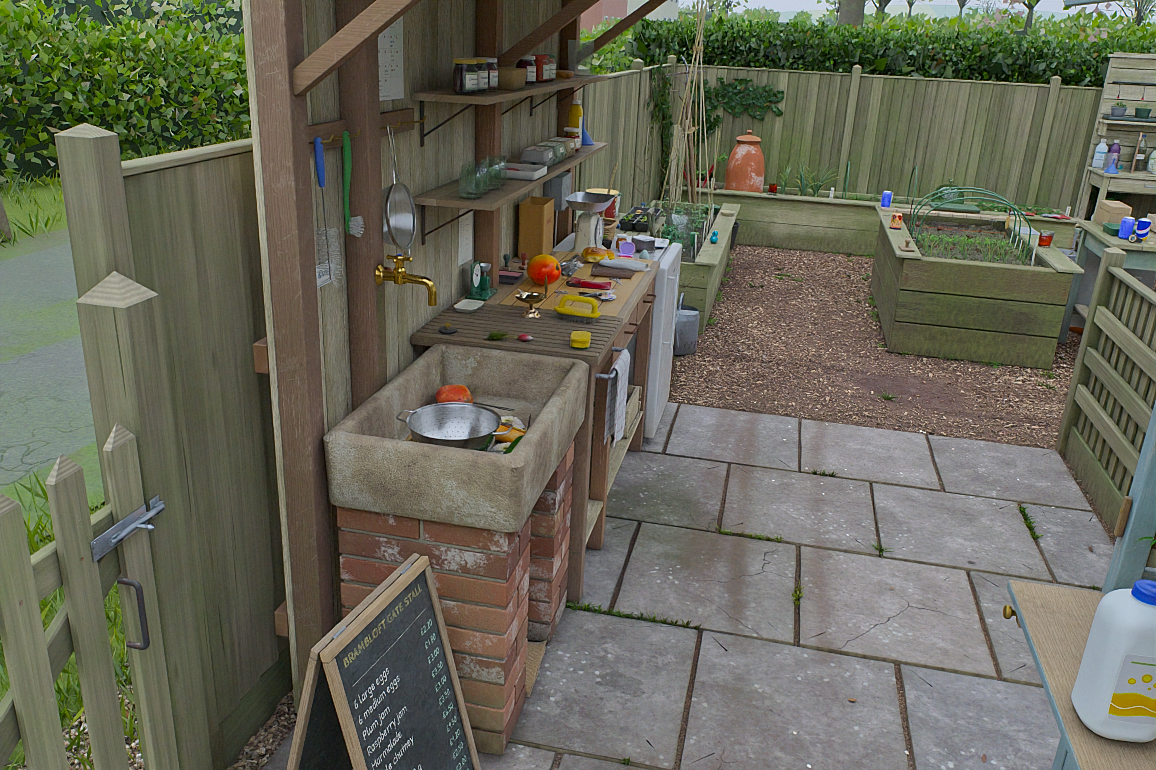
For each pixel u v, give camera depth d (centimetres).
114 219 171.4
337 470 225.8
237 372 221.1
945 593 332.5
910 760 256.2
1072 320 627.7
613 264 384.6
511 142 376.4
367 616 195.3
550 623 291.6
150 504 179.6
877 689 281.1
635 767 246.5
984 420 488.9
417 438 232.7
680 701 271.9
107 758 176.5
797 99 892.8
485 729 246.4
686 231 661.2
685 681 280.3
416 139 280.7
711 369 542.1
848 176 847.4
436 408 248.3
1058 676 152.0
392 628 204.1
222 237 209.0
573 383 265.3
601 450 334.6
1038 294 557.2
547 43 411.3
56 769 163.3
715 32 915.8
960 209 812.5
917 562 352.5
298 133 198.6
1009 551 362.0
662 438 446.8
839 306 687.2
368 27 186.8
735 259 815.9
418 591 214.3
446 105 301.6
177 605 192.9
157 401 178.4
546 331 303.9
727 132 916.1
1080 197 853.1
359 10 221.6
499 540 225.1
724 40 914.8
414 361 274.3
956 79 860.6
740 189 874.2
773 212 855.1
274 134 196.9
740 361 560.3
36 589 155.8
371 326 249.0
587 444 294.2
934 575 343.4
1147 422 355.7
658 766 247.3
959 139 872.8
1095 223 594.5
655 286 411.2
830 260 825.6
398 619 206.4
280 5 187.4
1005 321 566.4
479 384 288.9
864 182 904.2
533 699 269.8
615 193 521.6
